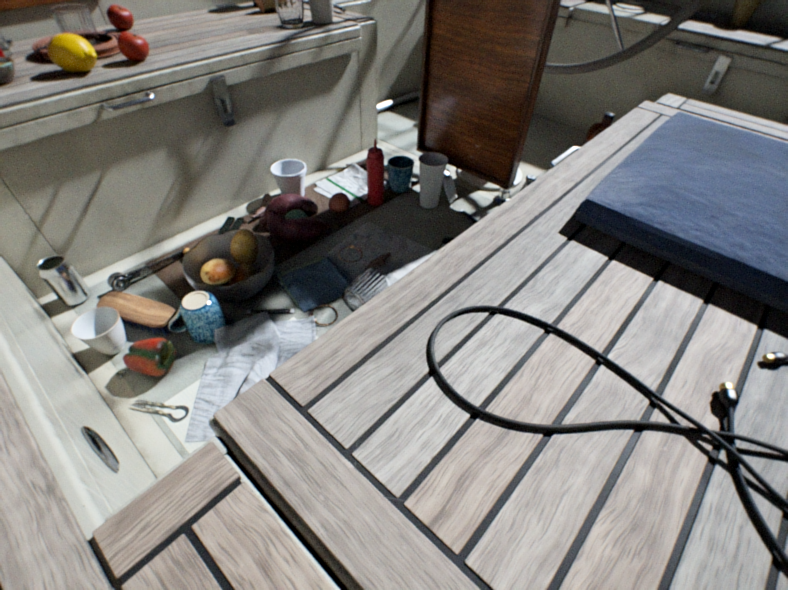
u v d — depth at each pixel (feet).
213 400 2.647
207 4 4.480
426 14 3.563
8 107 2.526
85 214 3.195
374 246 3.801
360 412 1.107
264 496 1.074
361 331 1.303
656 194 1.642
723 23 4.686
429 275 1.495
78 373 2.390
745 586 0.844
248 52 3.441
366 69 4.533
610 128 2.456
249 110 3.771
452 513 0.935
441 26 3.598
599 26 4.975
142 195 3.447
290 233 3.648
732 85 4.428
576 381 1.193
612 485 0.992
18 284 2.720
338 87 4.379
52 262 3.083
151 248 3.711
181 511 0.920
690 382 1.200
